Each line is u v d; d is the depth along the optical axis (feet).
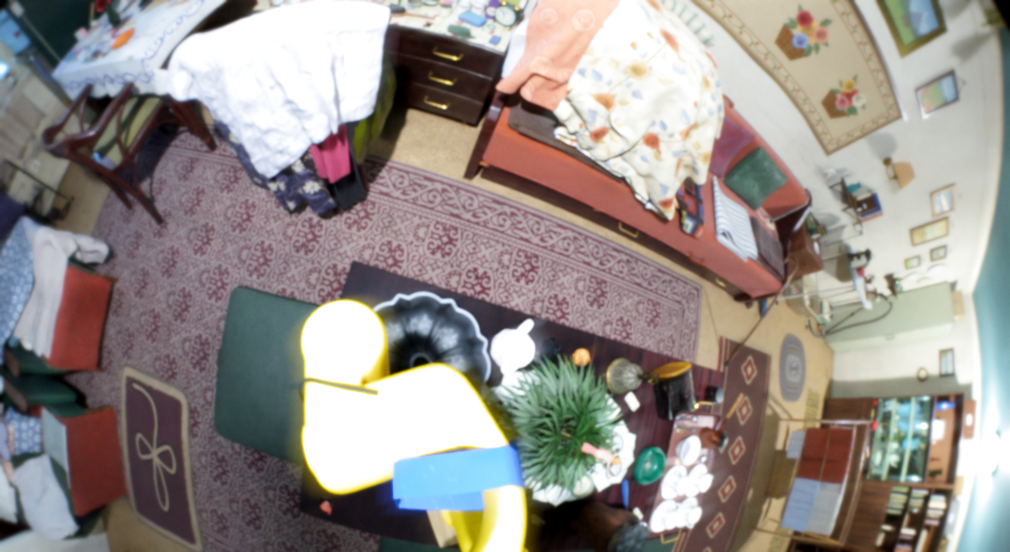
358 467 0.580
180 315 3.011
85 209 2.162
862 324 6.102
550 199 4.767
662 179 3.053
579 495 2.255
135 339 2.598
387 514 1.890
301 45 1.407
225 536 2.569
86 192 2.159
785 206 4.632
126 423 2.234
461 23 3.004
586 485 2.286
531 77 2.560
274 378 2.295
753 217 4.506
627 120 2.622
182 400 2.806
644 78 2.136
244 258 3.493
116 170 1.684
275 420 2.229
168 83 1.211
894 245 3.603
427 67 3.466
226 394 2.110
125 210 2.668
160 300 2.891
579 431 1.739
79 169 1.994
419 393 0.698
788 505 4.822
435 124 4.669
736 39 2.506
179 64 1.108
